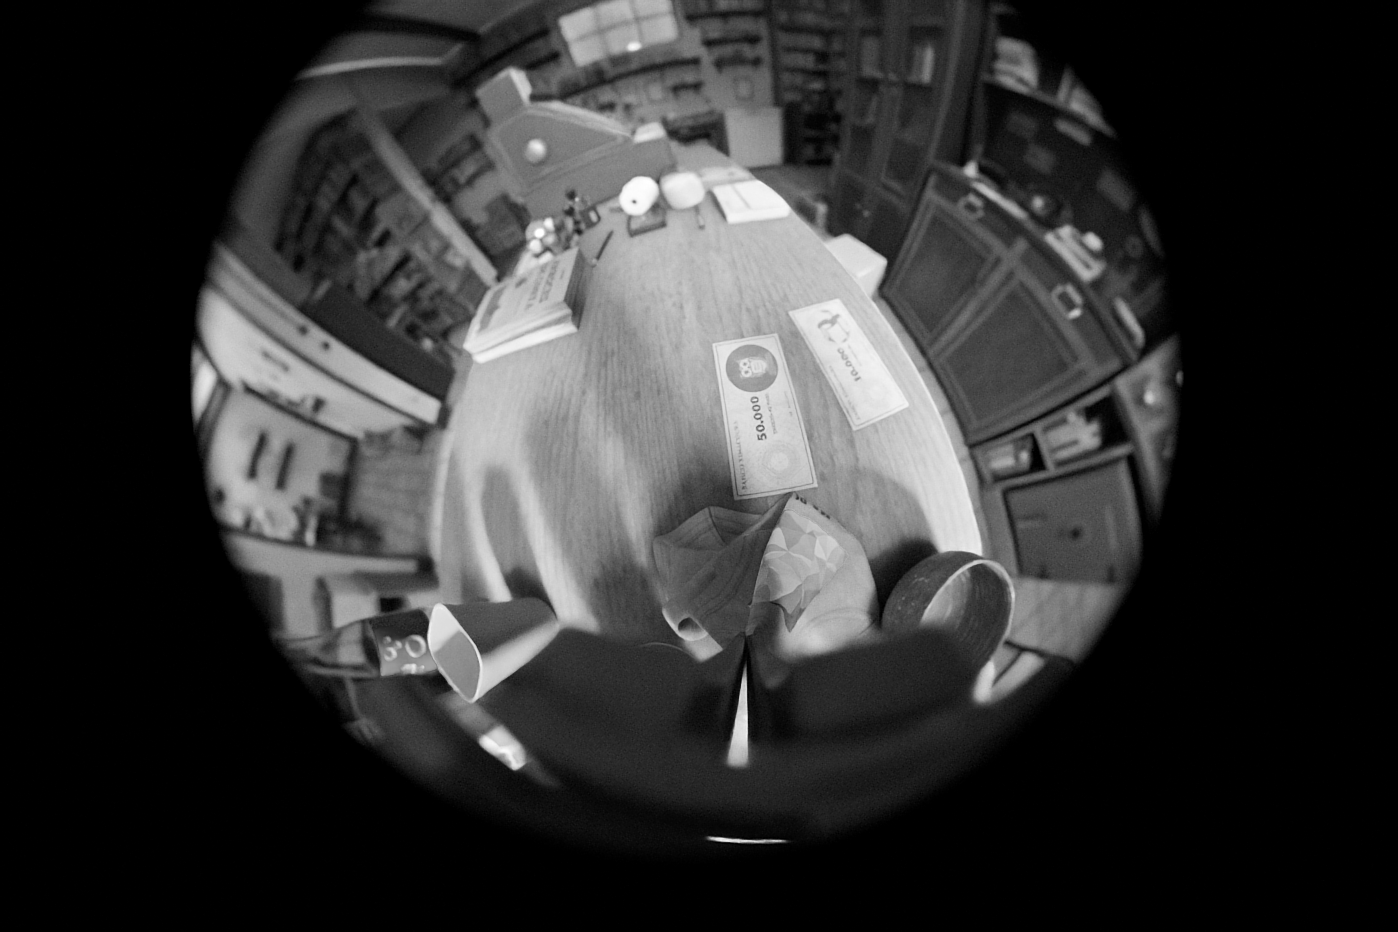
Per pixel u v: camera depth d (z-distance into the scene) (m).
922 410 0.174
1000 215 0.382
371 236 1.193
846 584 0.119
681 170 0.447
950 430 0.867
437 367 1.696
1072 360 0.235
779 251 0.312
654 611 0.145
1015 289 0.430
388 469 1.538
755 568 0.131
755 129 2.272
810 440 0.190
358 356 0.858
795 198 2.163
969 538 0.107
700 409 0.224
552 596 0.158
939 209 0.659
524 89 0.270
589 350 0.288
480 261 2.209
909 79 0.392
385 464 1.588
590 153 0.427
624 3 1.289
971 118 0.328
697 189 0.387
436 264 1.672
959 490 0.130
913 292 1.036
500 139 0.329
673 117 2.357
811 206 1.750
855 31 0.392
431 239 1.572
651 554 0.169
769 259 0.307
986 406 0.663
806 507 0.151
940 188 0.598
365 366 0.912
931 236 0.778
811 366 0.221
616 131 0.394
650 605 0.148
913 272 0.989
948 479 0.138
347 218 0.828
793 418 0.201
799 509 0.149
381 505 1.324
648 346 0.272
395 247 1.327
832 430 0.189
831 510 0.159
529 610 0.129
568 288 0.291
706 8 0.998
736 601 0.113
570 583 0.163
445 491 0.231
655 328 0.283
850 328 0.231
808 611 0.110
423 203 1.351
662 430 0.221
